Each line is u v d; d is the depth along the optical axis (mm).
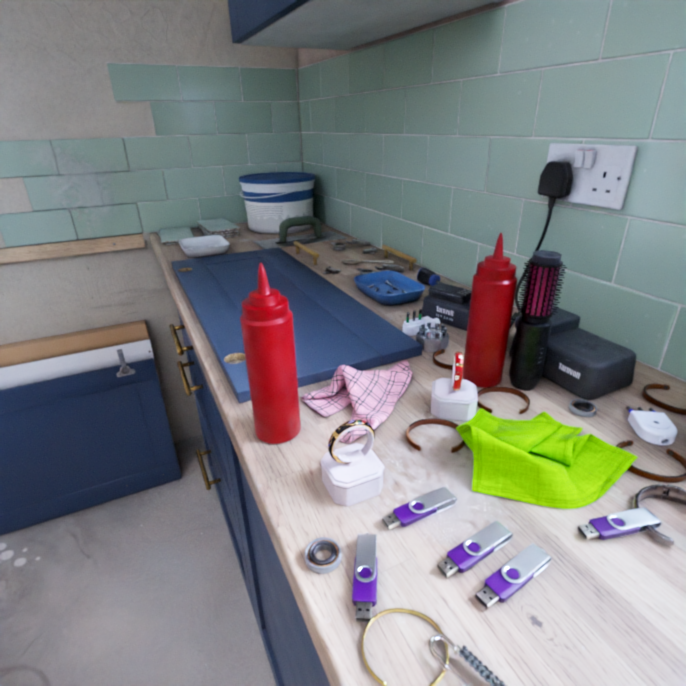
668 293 619
